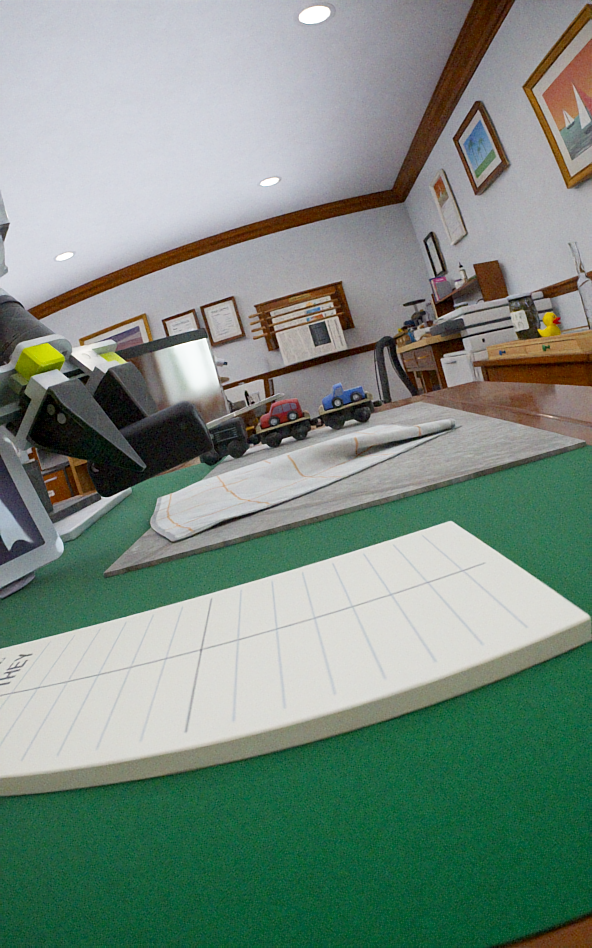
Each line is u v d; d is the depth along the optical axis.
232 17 1.493
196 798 0.090
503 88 1.913
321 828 0.075
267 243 4.685
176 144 2.578
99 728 0.112
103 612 0.217
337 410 0.624
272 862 0.070
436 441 0.369
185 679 0.127
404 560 0.164
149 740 0.103
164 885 0.069
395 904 0.057
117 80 1.732
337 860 0.068
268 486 0.372
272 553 0.233
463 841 0.064
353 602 0.145
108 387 0.303
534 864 0.055
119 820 0.087
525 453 0.262
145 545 0.311
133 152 2.502
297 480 0.367
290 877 0.066
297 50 1.863
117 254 4.225
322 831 0.075
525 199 2.297
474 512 0.207
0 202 0.273
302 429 0.625
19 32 1.144
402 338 4.466
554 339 1.329
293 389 4.990
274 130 2.734
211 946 0.055
